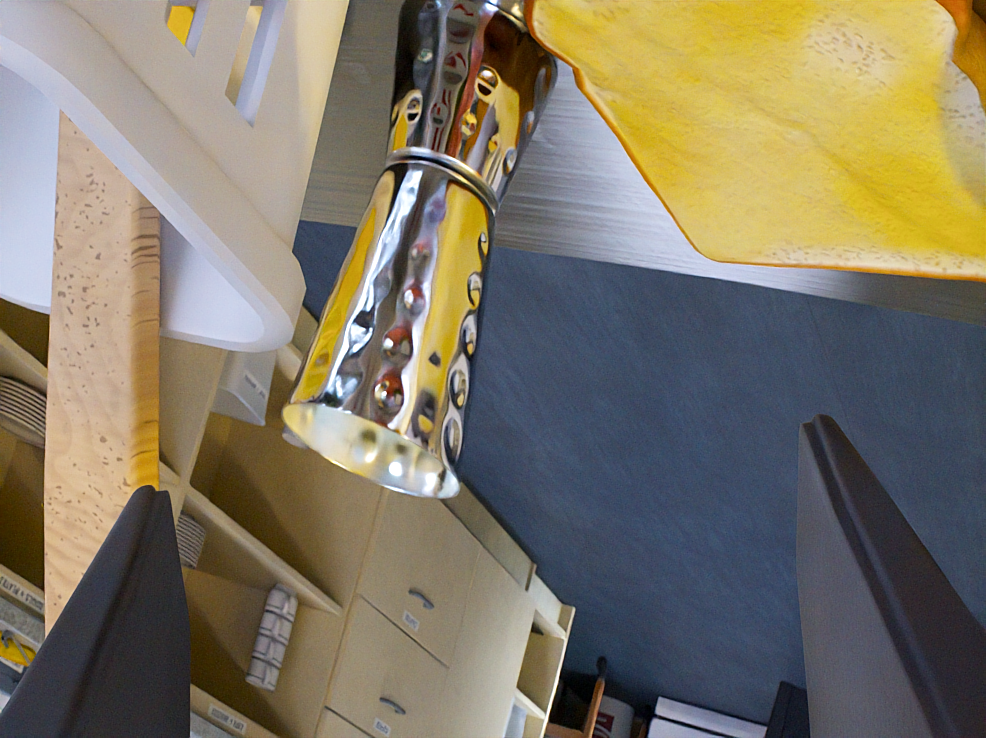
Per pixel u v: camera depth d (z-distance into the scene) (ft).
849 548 0.319
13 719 0.319
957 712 0.262
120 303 0.789
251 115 0.704
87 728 0.319
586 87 1.110
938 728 0.263
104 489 0.809
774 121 1.023
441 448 1.090
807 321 8.533
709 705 18.964
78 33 0.585
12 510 11.817
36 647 10.050
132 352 0.789
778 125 1.025
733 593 14.080
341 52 1.310
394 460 1.210
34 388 9.991
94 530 0.817
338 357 1.099
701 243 1.230
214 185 0.663
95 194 0.793
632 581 15.218
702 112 1.056
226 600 13.700
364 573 13.021
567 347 10.536
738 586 13.810
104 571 0.364
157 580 0.380
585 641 18.585
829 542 0.339
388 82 1.322
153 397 0.803
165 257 0.823
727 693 17.937
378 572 13.174
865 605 0.308
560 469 13.005
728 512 12.107
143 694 0.360
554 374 11.099
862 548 0.317
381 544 13.158
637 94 1.081
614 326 9.866
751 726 18.698
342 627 12.926
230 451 14.222
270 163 0.715
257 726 12.055
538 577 16.694
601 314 9.790
